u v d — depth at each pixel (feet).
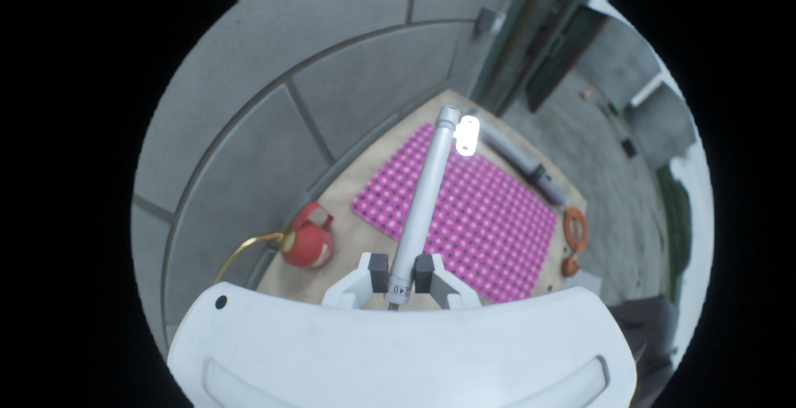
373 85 0.832
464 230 1.177
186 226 0.258
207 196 0.342
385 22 0.460
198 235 0.341
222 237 0.504
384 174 1.198
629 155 8.031
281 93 0.420
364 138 1.198
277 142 0.578
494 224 1.216
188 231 0.274
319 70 0.482
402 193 1.182
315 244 0.815
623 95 10.342
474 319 0.175
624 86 8.600
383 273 0.286
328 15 0.255
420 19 0.553
